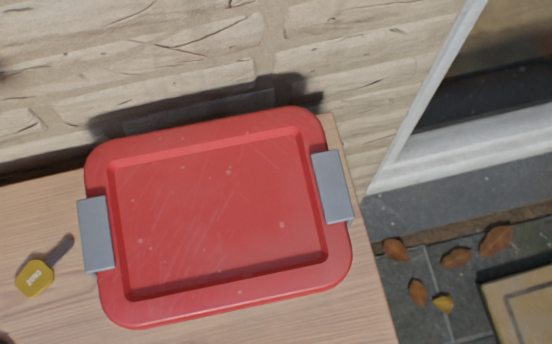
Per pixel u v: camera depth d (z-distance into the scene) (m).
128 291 0.460
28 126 0.507
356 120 0.683
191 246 0.471
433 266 1.388
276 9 0.440
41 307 0.512
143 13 0.401
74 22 0.390
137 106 0.520
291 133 0.495
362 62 0.554
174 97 0.521
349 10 0.465
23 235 0.528
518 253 1.398
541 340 1.329
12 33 0.386
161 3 0.396
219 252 0.470
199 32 0.442
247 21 0.442
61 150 0.569
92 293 0.515
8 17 0.370
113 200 0.476
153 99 0.515
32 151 0.557
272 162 0.489
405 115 0.700
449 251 1.398
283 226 0.476
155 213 0.478
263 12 0.440
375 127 0.716
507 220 1.421
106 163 0.481
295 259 0.469
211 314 0.462
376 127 0.716
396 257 1.387
